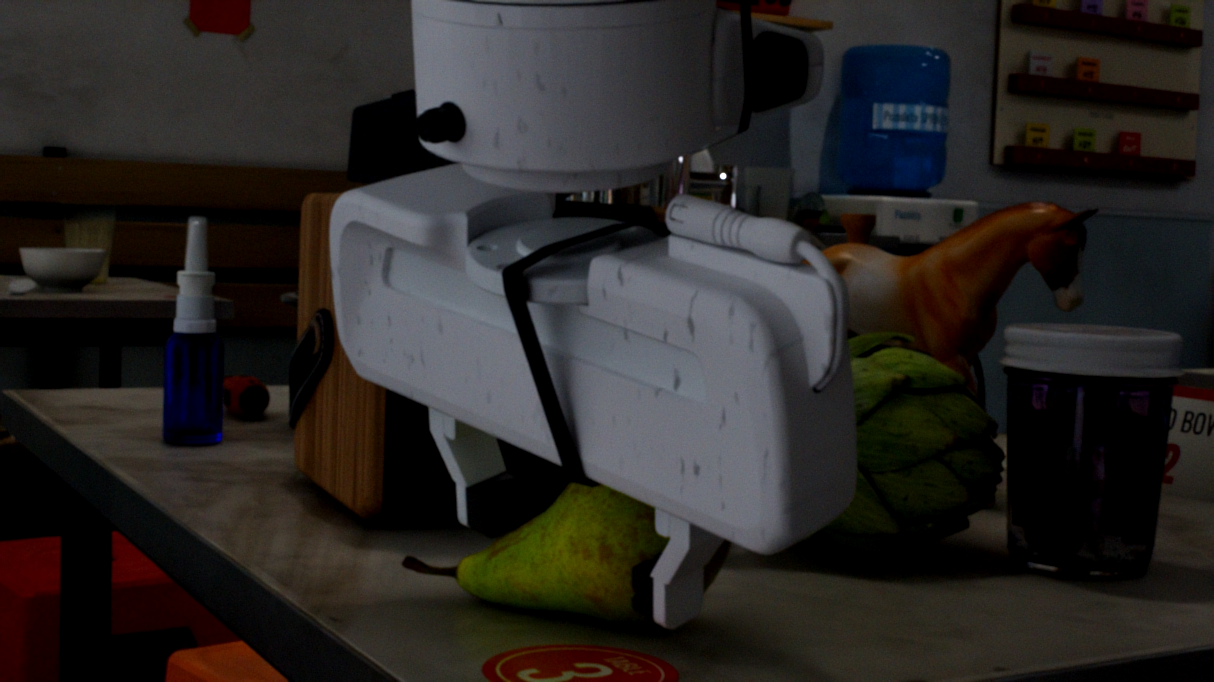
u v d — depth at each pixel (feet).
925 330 2.642
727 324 1.382
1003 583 2.030
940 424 2.059
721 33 1.477
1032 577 2.072
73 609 3.508
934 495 2.069
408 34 11.225
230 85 10.632
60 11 10.054
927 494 2.066
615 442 1.529
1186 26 14.884
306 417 2.508
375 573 1.949
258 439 3.010
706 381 1.419
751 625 1.771
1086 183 14.574
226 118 10.637
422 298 1.708
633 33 1.385
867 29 13.202
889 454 2.043
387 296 1.740
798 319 1.382
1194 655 1.737
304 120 10.904
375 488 2.189
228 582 1.994
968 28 13.738
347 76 11.030
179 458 2.750
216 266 10.495
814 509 1.426
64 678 3.539
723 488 1.438
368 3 11.062
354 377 2.233
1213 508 2.657
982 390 10.229
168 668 4.880
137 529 2.425
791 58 1.601
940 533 2.136
